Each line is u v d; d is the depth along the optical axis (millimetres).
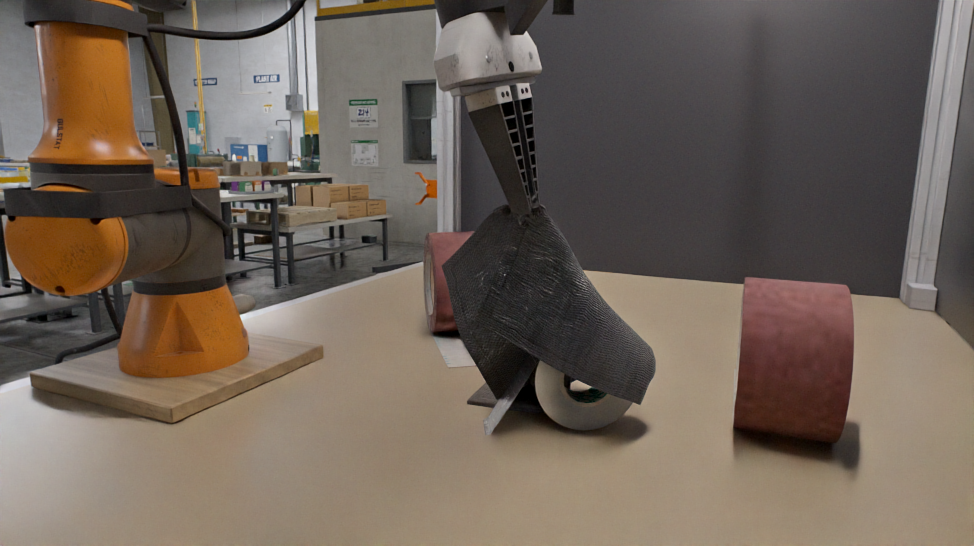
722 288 1158
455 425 566
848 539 404
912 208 1052
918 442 543
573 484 467
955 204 954
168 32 537
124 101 520
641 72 1208
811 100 1098
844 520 425
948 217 986
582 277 521
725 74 1148
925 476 485
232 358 667
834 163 1100
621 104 1233
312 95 18757
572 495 452
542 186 1328
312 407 602
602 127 1256
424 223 7901
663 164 1219
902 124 1049
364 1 16833
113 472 477
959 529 416
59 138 495
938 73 986
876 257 1097
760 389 502
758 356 499
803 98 1103
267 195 5063
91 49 493
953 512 436
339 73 8096
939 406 621
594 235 1299
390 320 913
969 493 461
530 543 396
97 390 597
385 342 808
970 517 430
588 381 523
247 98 19899
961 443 542
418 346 793
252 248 6141
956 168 967
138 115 22262
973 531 414
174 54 20993
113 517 419
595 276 1257
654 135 1217
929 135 1004
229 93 20199
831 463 504
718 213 1192
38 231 490
